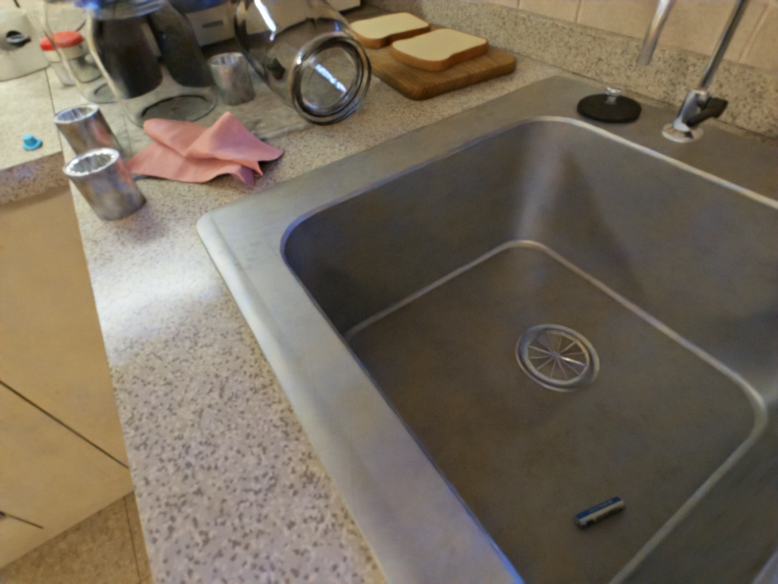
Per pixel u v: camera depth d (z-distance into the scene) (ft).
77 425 2.622
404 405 1.382
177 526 0.675
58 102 1.995
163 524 0.679
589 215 1.590
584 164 1.521
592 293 1.651
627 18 1.580
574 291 1.665
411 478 0.688
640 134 1.381
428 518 0.646
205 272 1.089
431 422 1.335
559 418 1.313
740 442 1.224
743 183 1.162
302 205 1.244
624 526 1.100
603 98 1.522
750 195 1.138
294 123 1.622
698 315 1.390
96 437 2.764
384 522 0.645
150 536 0.668
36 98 2.053
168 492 0.713
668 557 0.930
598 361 1.434
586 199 1.573
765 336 1.244
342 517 0.666
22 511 2.784
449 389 1.410
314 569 0.621
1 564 3.256
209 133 1.398
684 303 1.414
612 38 1.594
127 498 3.582
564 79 1.720
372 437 0.741
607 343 1.488
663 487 1.157
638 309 1.569
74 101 1.989
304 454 0.741
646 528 1.093
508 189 1.683
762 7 1.257
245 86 1.754
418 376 1.453
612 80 1.665
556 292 1.668
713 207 1.222
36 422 2.445
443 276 1.754
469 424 1.321
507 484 1.191
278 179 1.376
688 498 1.134
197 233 1.203
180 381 0.864
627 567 1.037
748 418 1.270
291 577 0.616
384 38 2.015
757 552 0.636
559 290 1.675
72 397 2.482
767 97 1.289
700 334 1.410
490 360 1.476
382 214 1.381
